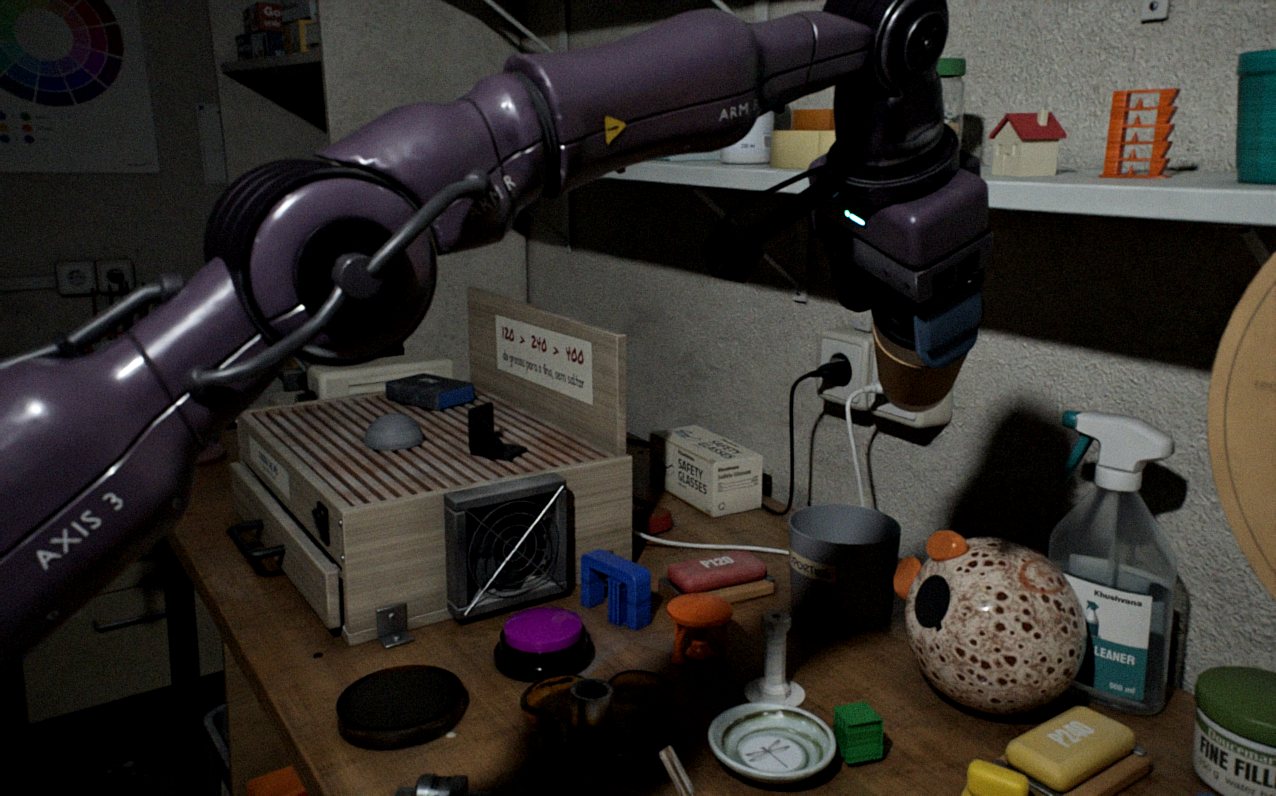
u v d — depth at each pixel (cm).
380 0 175.0
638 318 167.5
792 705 90.2
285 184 37.1
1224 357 41.7
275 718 91.2
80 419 35.3
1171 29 91.3
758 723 85.4
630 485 114.3
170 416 37.4
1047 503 106.7
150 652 256.4
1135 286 96.2
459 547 101.4
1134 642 88.7
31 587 35.4
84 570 36.2
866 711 82.5
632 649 99.5
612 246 171.6
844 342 121.5
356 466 110.6
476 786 79.6
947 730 87.2
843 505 110.9
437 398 131.0
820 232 63.8
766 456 143.8
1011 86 104.5
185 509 38.5
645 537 120.7
